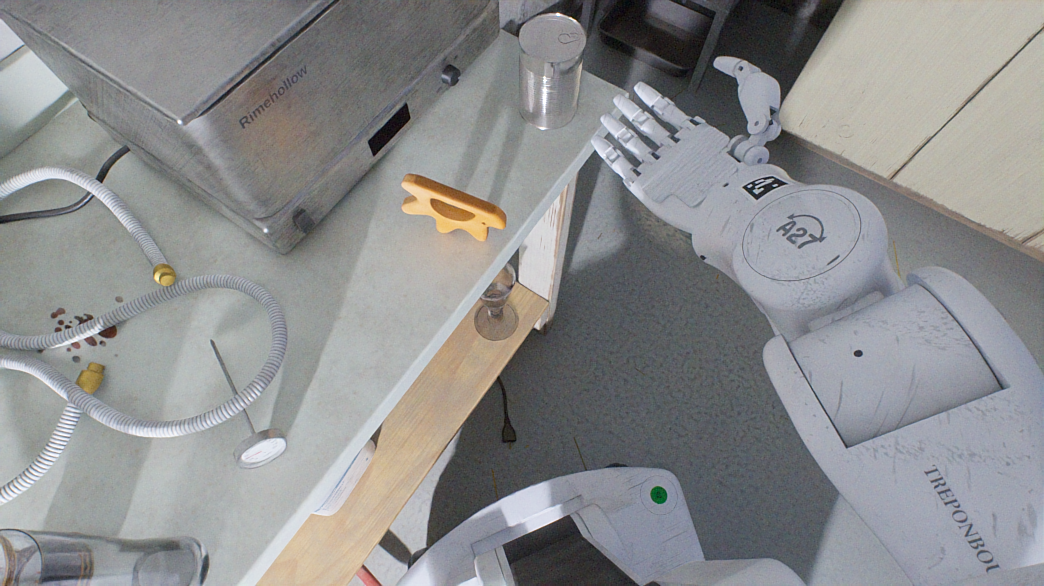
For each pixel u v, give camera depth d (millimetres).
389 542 1296
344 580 1053
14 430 560
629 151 497
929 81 1327
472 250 646
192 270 634
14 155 699
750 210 334
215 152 480
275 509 531
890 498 247
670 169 436
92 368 569
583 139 712
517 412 1421
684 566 451
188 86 441
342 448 554
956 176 1467
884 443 250
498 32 761
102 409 536
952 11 1193
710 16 1912
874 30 1311
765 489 1346
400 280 630
